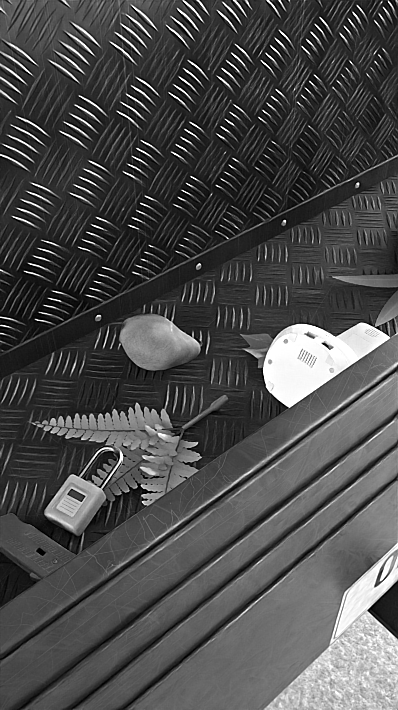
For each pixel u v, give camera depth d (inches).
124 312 32.60
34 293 28.49
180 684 21.25
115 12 24.09
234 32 28.09
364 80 35.43
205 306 33.21
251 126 31.72
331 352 26.43
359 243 36.95
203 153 30.61
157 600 16.76
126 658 17.41
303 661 30.99
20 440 27.28
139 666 17.85
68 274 29.17
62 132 25.27
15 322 28.65
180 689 21.51
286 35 30.10
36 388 29.33
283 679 30.30
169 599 16.82
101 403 28.68
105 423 27.49
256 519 18.17
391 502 26.12
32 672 14.52
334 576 26.40
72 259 28.87
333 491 21.04
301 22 30.28
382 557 30.23
